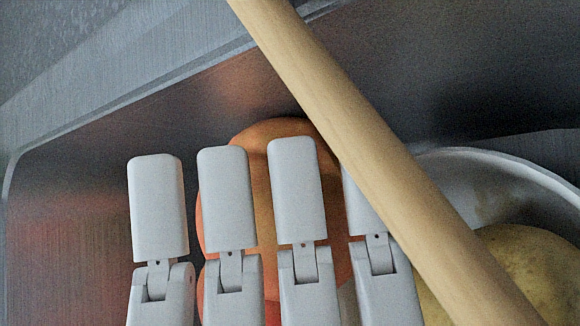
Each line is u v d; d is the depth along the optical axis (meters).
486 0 0.098
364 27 0.112
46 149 0.266
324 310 0.105
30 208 0.309
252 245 0.116
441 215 0.069
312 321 0.104
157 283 0.115
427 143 0.265
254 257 0.117
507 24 0.111
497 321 0.060
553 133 0.219
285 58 0.090
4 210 0.300
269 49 0.094
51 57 0.239
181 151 0.287
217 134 0.237
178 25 0.143
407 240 0.070
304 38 0.090
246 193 0.118
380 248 0.114
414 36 0.118
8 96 0.300
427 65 0.140
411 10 0.103
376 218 0.113
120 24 0.170
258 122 0.195
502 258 0.174
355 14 0.104
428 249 0.067
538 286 0.162
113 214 0.349
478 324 0.062
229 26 0.124
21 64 0.279
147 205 0.117
